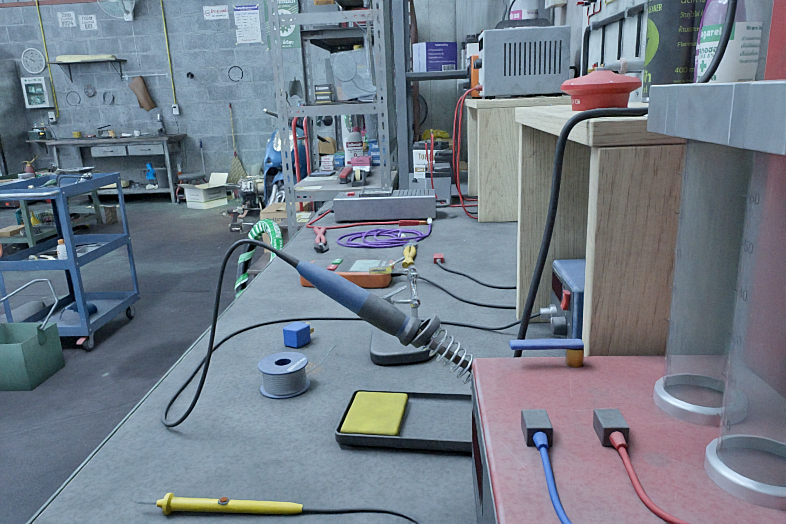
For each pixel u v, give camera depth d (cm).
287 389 62.1
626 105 53.0
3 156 714.4
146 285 397.5
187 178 704.8
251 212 640.0
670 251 41.2
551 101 131.7
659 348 43.2
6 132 720.5
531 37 130.7
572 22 145.0
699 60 53.2
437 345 52.5
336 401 61.0
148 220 621.8
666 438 32.2
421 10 697.4
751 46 50.4
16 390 255.5
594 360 41.7
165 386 65.9
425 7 696.2
